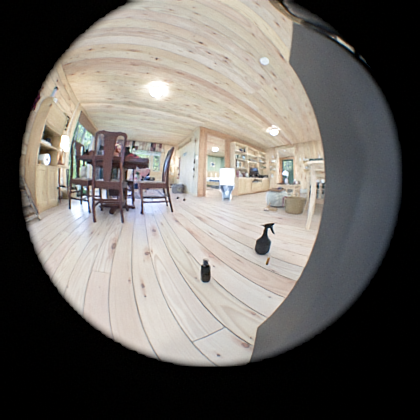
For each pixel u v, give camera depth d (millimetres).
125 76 952
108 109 1630
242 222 1251
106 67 560
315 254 88
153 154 4741
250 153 4731
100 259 294
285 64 786
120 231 721
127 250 502
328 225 82
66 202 691
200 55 900
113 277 231
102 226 665
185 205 2083
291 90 1279
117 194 1248
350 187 52
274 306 168
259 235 881
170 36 507
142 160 1185
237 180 3629
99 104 1306
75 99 645
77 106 827
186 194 3627
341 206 64
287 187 2182
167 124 3051
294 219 1133
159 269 425
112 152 896
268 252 598
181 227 1069
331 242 64
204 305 231
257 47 657
